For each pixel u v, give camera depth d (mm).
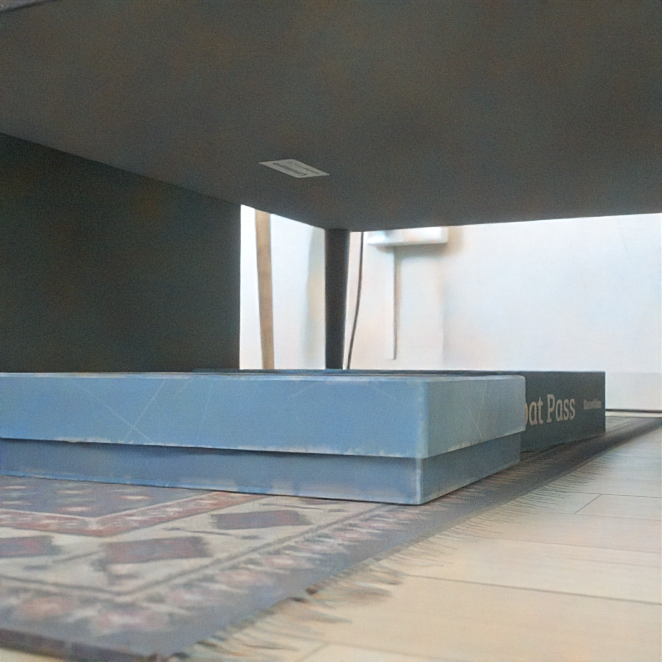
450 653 189
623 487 459
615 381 1315
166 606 211
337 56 446
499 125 569
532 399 612
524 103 521
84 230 717
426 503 375
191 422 403
